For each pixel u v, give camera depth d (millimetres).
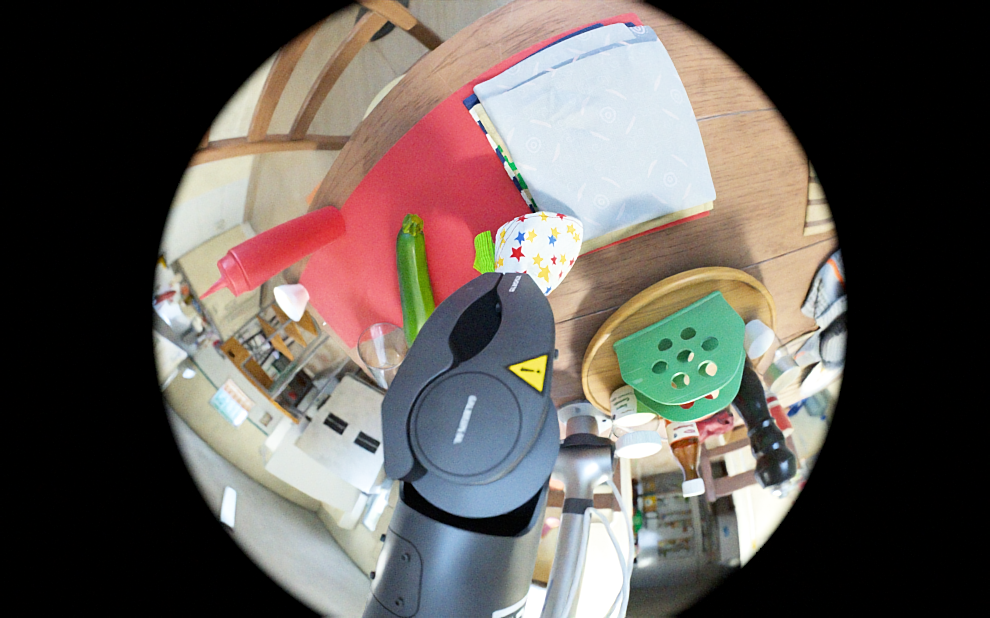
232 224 1081
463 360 110
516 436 60
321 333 2065
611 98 105
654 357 177
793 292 135
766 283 150
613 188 152
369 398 1968
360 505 2473
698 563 1845
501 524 65
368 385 2033
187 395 1295
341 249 277
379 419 1862
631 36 66
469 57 110
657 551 2704
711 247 160
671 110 95
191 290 733
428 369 82
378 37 396
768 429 115
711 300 157
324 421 1607
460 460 57
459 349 104
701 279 153
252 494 1458
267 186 981
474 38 96
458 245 235
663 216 156
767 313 145
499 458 56
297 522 1763
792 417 824
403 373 82
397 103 143
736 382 124
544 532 3360
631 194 150
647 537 3142
